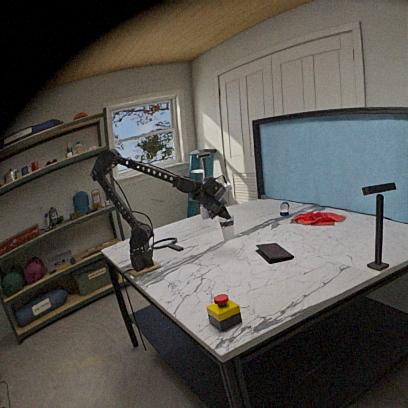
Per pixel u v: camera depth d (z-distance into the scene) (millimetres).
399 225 1656
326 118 1696
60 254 2573
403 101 1503
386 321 1821
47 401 1667
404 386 1724
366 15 1248
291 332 948
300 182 2104
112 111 2420
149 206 3214
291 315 922
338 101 1799
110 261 1567
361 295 1123
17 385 1789
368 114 1505
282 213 1879
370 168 1696
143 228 1213
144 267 1302
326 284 1074
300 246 1399
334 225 1660
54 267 2438
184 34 1702
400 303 2266
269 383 1449
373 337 1700
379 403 1636
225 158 2964
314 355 1600
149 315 2022
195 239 1623
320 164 1915
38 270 2250
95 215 2456
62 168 2272
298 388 1416
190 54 2311
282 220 1798
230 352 803
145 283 1192
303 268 1193
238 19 1615
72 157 2018
